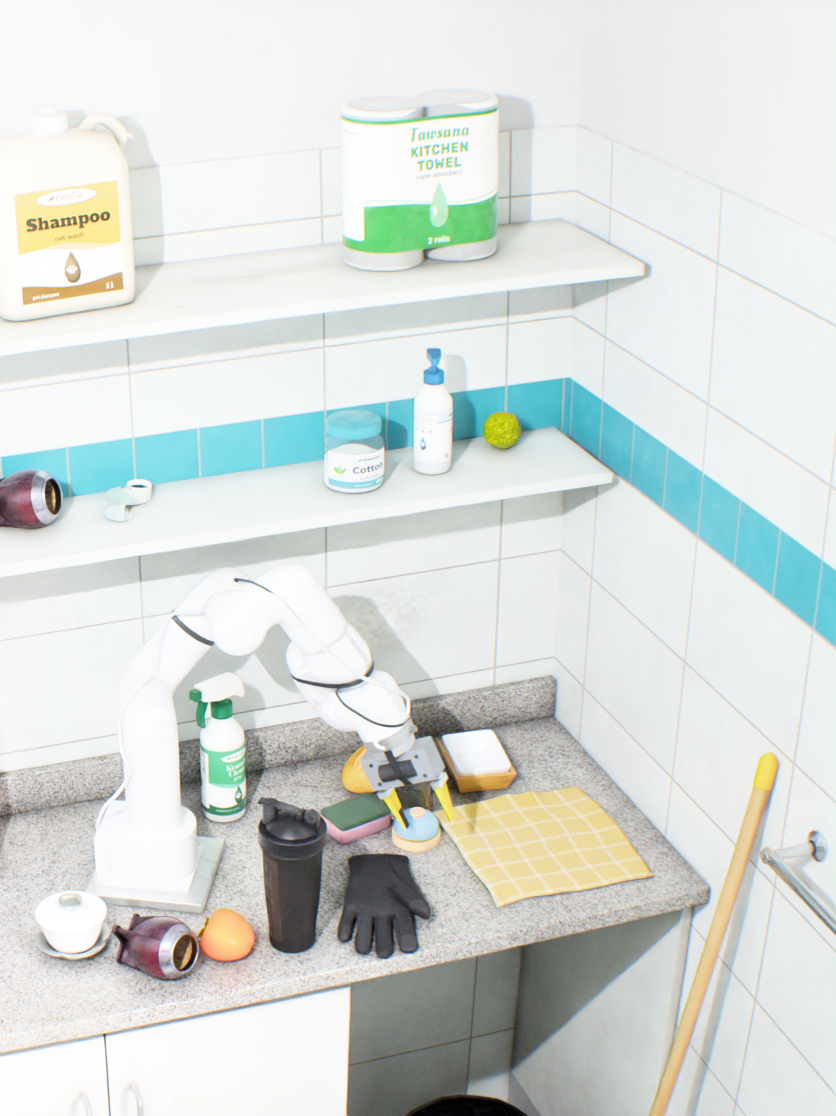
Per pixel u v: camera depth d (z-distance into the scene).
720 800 2.562
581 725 2.995
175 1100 2.618
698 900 2.624
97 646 2.881
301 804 2.916
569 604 2.969
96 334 2.375
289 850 2.480
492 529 2.927
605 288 2.657
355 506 2.647
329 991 2.583
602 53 2.541
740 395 2.336
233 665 2.945
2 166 2.333
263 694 2.980
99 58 2.482
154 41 2.485
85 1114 2.552
